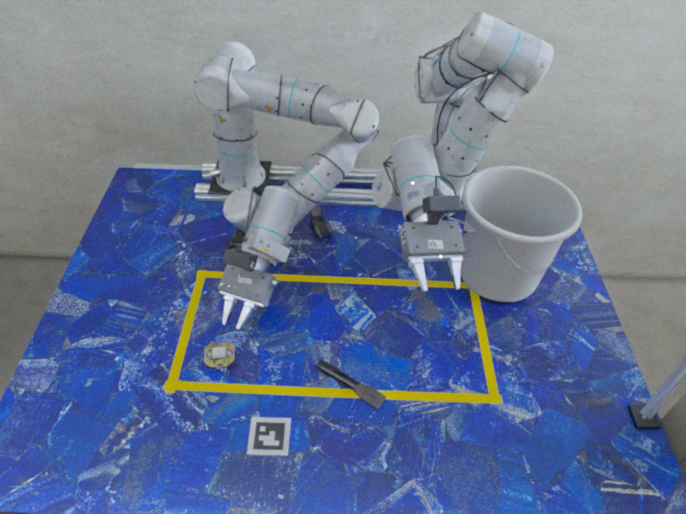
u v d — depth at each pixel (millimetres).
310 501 1112
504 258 1366
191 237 1649
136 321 1420
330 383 1310
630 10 1725
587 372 1352
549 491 1140
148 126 2068
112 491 1111
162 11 1760
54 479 1123
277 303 1479
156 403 1256
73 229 2454
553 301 1514
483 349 1393
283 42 1829
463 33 1161
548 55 1108
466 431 1232
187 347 1369
